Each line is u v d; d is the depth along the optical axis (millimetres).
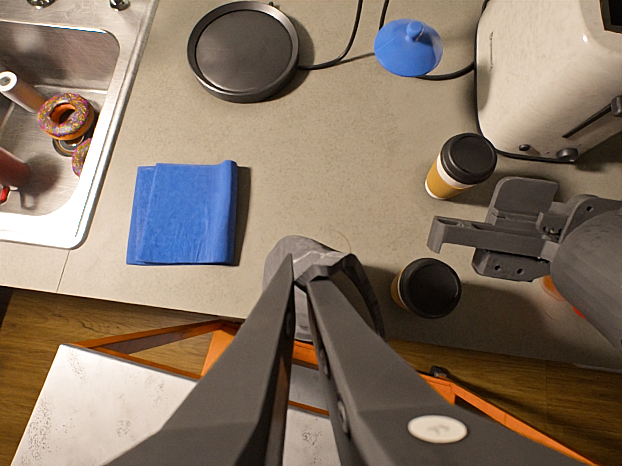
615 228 140
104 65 633
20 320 1307
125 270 455
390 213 472
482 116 474
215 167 481
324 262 88
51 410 404
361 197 479
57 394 409
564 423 1208
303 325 269
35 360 1270
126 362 419
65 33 568
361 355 65
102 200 479
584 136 413
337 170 489
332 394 76
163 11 561
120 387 410
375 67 532
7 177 609
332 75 529
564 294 160
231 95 497
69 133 652
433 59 391
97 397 408
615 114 331
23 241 461
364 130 505
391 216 471
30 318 1308
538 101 379
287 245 128
